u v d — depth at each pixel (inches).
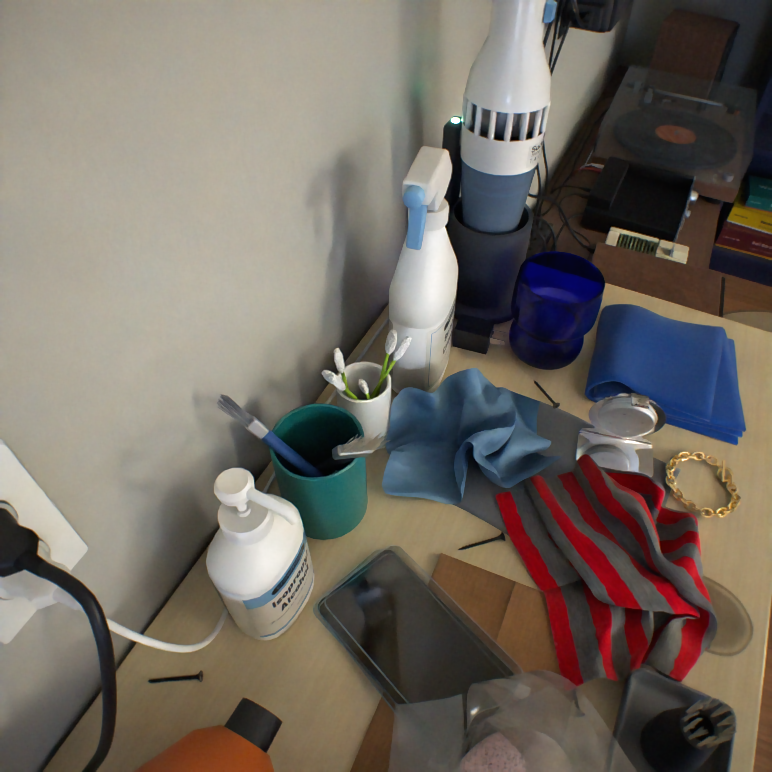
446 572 18.92
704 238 51.32
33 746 14.90
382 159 22.40
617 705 16.37
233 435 19.26
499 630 17.70
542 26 18.97
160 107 12.00
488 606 18.18
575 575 18.53
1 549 10.62
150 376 14.60
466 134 21.69
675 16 62.53
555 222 52.68
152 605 18.12
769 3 66.09
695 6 69.75
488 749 13.92
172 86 12.09
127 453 14.75
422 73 23.00
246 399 19.26
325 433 19.79
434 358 22.32
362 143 20.52
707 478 21.33
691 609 17.50
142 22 10.86
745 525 20.06
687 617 17.44
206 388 16.99
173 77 12.02
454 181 24.17
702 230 52.12
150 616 18.21
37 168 10.00
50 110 9.83
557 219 53.00
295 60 15.51
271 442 17.20
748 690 16.54
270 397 20.71
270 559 14.97
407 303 20.30
